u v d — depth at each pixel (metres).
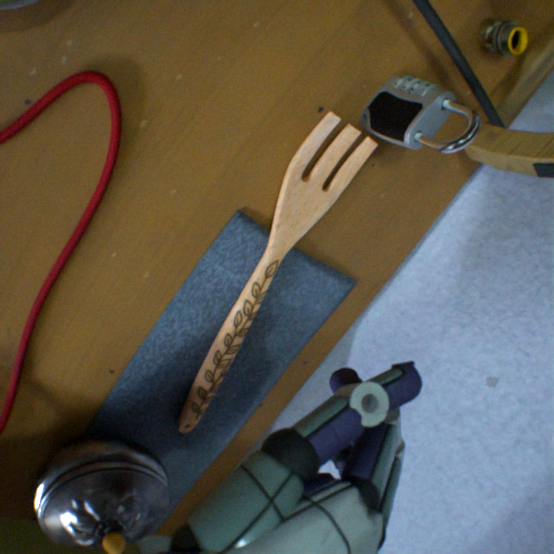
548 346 0.376
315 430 0.172
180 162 0.313
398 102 0.336
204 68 0.284
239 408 0.474
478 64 0.387
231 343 0.405
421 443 0.420
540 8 0.381
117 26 0.242
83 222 0.294
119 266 0.332
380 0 0.311
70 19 0.225
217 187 0.338
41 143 0.257
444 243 0.473
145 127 0.287
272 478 0.158
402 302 0.482
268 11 0.281
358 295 0.475
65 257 0.300
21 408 0.348
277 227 0.371
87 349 0.354
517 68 0.399
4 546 0.457
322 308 0.455
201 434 0.467
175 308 0.375
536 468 0.350
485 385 0.400
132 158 0.294
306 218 0.380
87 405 0.382
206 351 0.414
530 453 0.357
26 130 0.248
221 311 0.399
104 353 0.364
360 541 0.159
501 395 0.388
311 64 0.318
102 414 0.393
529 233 0.418
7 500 0.388
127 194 0.306
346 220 0.415
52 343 0.335
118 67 0.256
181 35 0.264
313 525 0.152
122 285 0.342
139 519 0.375
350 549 0.157
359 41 0.324
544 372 0.371
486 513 0.362
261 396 0.480
